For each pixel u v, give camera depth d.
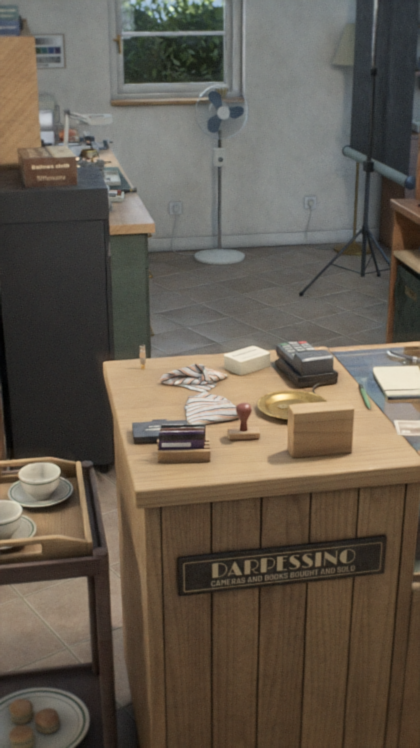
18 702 2.354
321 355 2.216
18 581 1.935
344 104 6.807
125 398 2.164
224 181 6.845
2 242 3.420
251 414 2.084
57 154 3.473
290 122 6.782
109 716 2.093
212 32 6.614
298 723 2.066
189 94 6.686
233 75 6.695
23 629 2.904
